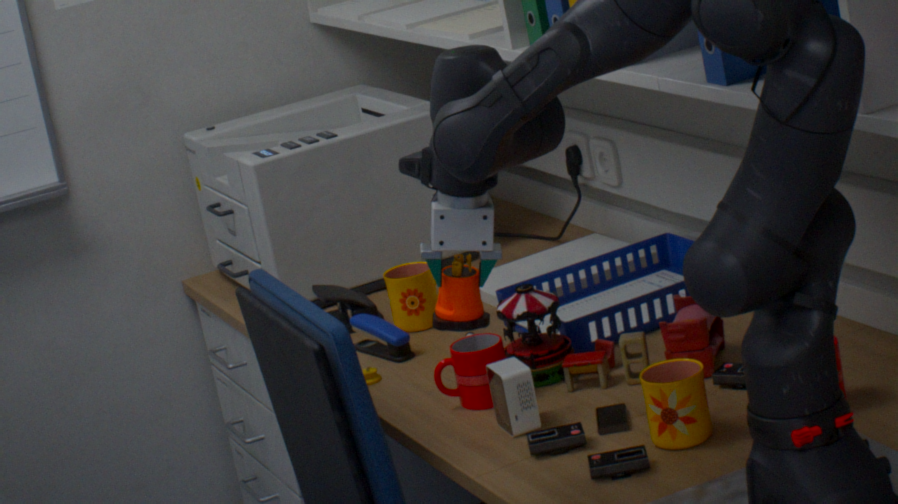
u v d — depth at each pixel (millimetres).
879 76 2179
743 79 2478
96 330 3760
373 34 3583
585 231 3597
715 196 3070
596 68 2131
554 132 2280
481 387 2776
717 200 3067
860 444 2144
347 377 2589
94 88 3731
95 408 3768
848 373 2622
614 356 2844
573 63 2119
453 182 2340
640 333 2756
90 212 3742
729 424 2537
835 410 2147
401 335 3072
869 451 2142
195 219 3829
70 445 3751
